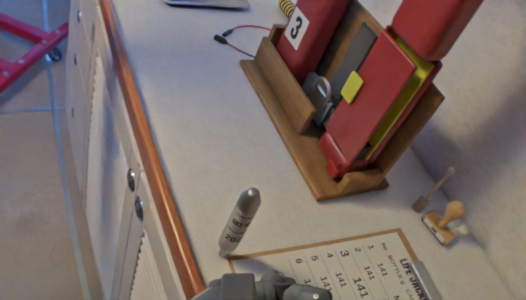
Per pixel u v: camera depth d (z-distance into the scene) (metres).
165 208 0.555
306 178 0.695
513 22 0.653
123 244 0.843
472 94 0.740
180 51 0.824
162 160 0.631
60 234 1.403
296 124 0.758
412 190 0.784
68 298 1.271
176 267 0.537
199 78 0.788
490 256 0.732
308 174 0.698
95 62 0.967
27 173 1.506
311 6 0.717
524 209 0.669
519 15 0.641
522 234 0.675
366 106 0.626
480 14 0.705
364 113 0.631
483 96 0.721
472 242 0.747
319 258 0.603
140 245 0.721
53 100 1.781
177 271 0.535
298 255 0.594
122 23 0.823
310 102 0.732
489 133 0.718
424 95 0.615
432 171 0.836
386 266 0.634
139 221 0.698
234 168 0.670
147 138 0.620
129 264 0.814
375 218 0.702
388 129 0.647
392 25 0.573
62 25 1.934
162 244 0.592
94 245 1.289
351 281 0.594
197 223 0.580
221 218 0.599
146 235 0.679
